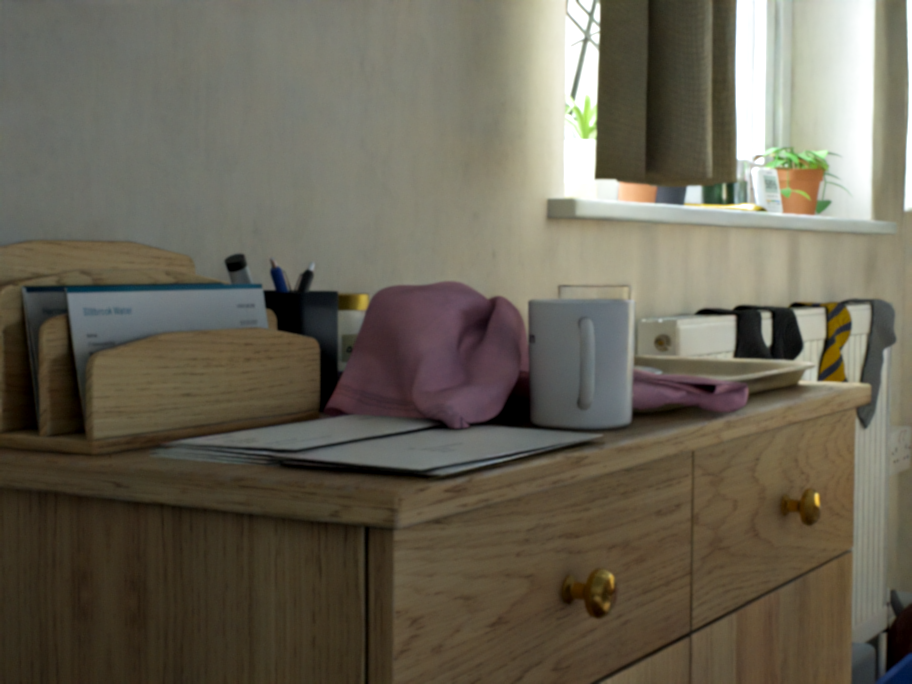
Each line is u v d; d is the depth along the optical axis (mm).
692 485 1270
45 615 1032
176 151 1335
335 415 1236
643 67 1748
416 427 1114
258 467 971
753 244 2519
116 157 1273
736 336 2217
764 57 3044
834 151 3093
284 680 934
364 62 1570
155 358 1070
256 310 1224
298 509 908
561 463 1041
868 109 3056
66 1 1221
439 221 1701
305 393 1218
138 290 1113
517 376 1209
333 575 913
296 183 1480
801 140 3126
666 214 2124
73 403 1063
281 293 1278
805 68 3115
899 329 3263
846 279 2943
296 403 1208
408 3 1635
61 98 1219
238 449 1006
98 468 986
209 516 958
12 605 1047
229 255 1399
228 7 1387
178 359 1090
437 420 1164
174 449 1019
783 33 3082
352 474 941
